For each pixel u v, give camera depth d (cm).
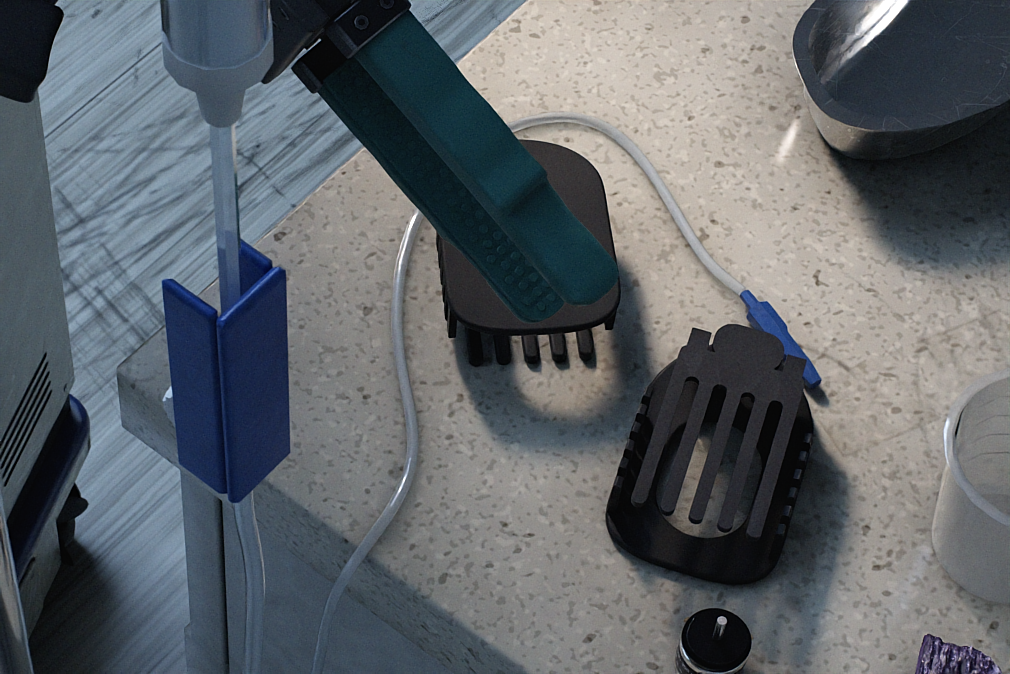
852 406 88.0
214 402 43.8
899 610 83.6
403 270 89.6
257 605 52.0
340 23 70.5
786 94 95.9
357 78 76.4
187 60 36.2
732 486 82.5
